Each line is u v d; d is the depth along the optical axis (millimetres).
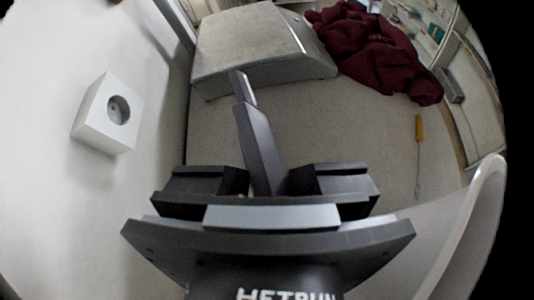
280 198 51
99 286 120
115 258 163
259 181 132
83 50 136
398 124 256
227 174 77
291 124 333
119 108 184
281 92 363
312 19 372
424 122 228
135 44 244
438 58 598
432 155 204
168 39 362
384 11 1123
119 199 199
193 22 2086
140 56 262
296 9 1802
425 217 61
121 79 219
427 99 213
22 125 67
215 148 366
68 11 83
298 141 318
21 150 67
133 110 190
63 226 106
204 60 320
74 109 138
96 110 133
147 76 286
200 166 75
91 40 145
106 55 180
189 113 421
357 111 297
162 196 58
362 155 270
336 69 297
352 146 282
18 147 63
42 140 95
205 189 65
